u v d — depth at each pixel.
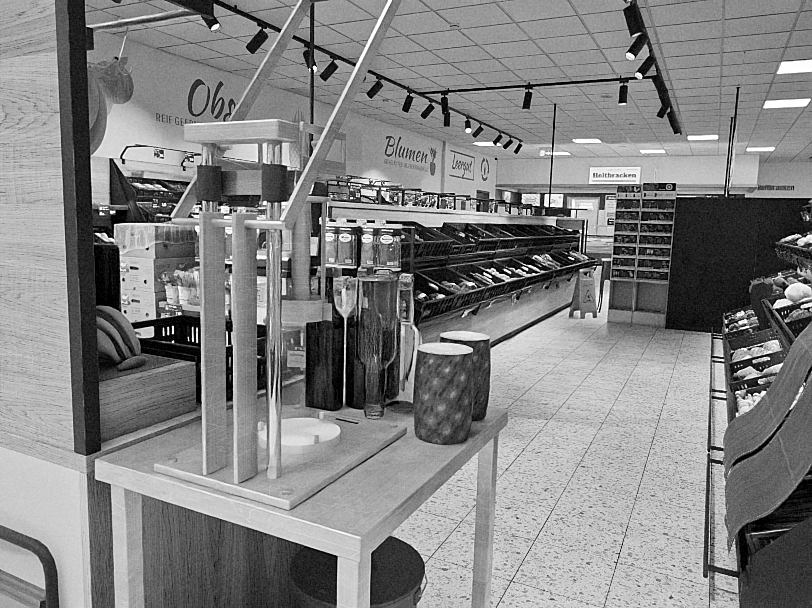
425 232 5.289
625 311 7.574
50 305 1.004
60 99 0.935
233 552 1.345
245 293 0.859
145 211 6.968
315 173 0.867
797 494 2.236
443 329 4.665
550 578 2.091
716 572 2.011
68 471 1.022
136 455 1.009
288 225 0.820
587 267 9.575
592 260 9.663
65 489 1.031
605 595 2.004
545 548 2.283
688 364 5.436
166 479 0.921
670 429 3.671
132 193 6.987
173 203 7.480
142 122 7.492
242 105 1.008
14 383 1.071
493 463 1.298
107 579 1.056
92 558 1.025
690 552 2.285
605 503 2.668
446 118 10.581
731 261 6.934
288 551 1.531
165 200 7.333
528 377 4.810
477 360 1.212
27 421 1.066
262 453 0.997
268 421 0.890
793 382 2.505
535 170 18.920
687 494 2.782
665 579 2.105
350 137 11.697
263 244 4.226
